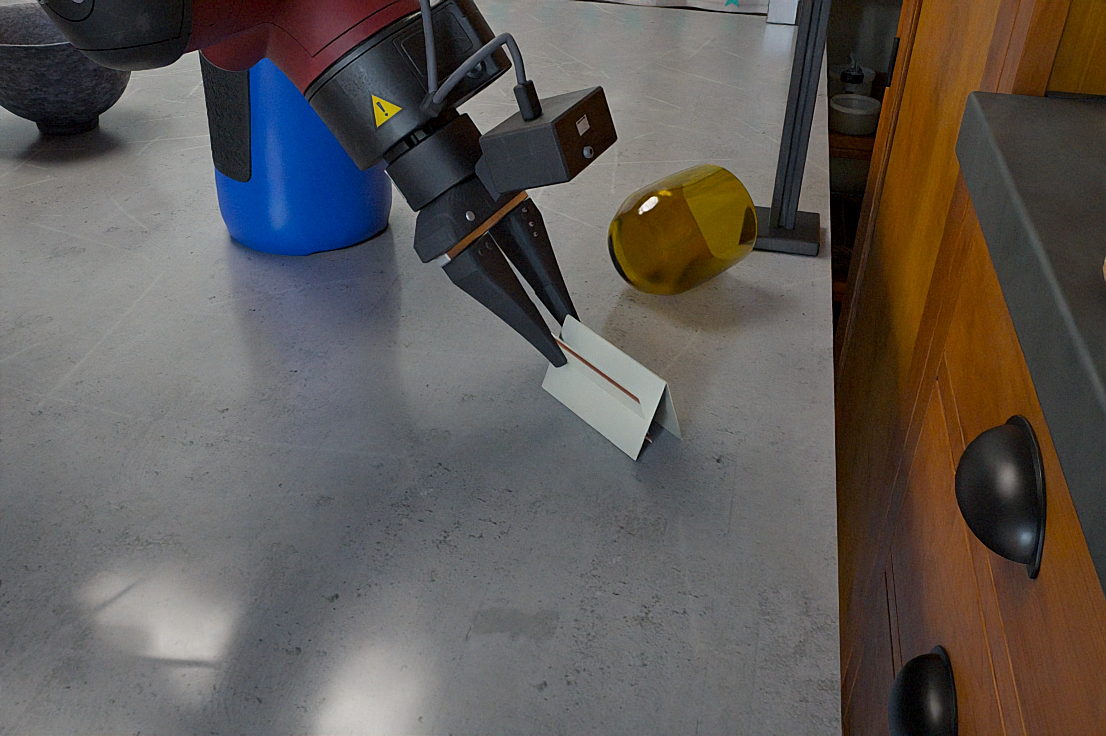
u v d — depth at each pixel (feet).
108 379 2.060
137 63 1.543
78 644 1.483
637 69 3.972
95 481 1.791
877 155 4.063
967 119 2.015
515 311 1.947
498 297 1.928
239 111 2.353
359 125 1.836
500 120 3.431
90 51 1.530
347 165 2.455
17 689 1.412
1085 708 1.249
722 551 1.689
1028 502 1.515
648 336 2.266
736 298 2.427
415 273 2.485
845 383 4.300
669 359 2.188
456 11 1.845
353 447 1.895
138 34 1.496
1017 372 1.732
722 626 1.549
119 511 1.727
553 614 1.559
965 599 1.861
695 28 4.521
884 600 2.634
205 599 1.564
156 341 2.187
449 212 1.857
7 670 1.439
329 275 2.463
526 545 1.687
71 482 1.787
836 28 7.148
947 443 2.175
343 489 1.793
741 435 1.963
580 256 2.590
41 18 3.280
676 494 1.809
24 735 1.350
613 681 1.455
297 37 1.782
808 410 2.041
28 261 2.478
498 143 1.760
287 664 1.463
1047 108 1.955
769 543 1.708
